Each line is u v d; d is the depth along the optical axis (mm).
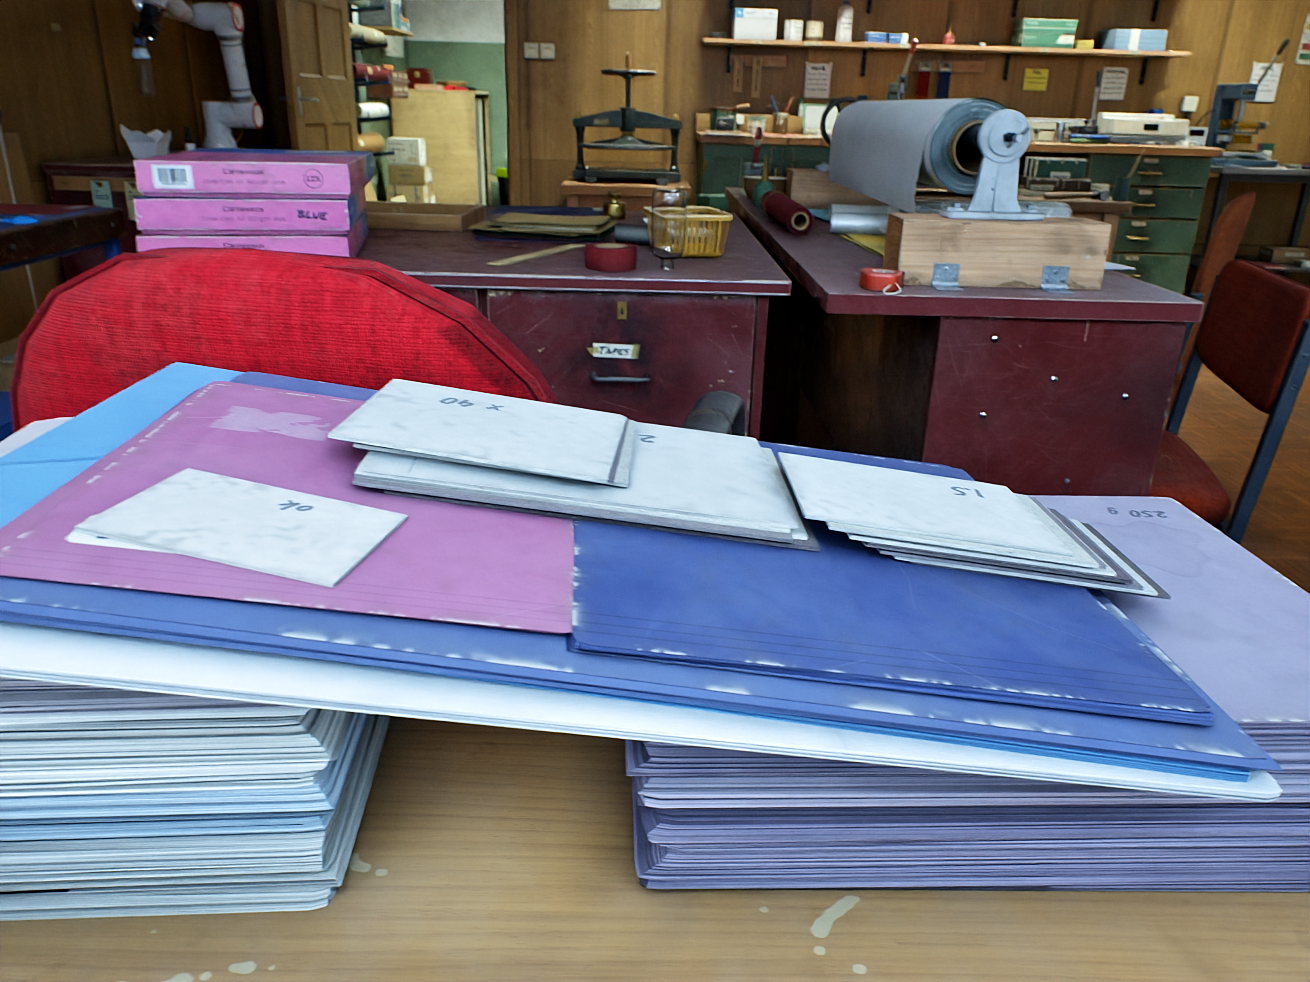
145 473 417
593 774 485
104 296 641
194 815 379
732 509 463
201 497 400
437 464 457
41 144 3681
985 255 1507
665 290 1663
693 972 375
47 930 386
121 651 312
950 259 1509
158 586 334
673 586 398
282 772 374
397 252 1852
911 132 1735
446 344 611
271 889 399
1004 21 5738
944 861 413
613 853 434
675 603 384
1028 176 4277
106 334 650
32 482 403
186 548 358
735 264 1821
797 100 5886
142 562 347
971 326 1473
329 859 405
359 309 608
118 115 4213
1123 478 1563
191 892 397
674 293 1690
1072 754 348
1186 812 414
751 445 563
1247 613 491
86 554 346
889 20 5732
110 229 2480
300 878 398
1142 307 1452
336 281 610
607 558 412
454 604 356
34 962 372
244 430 483
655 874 409
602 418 534
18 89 3540
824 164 2652
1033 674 378
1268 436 1519
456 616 348
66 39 3825
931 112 1679
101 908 394
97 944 380
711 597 394
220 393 528
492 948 384
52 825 379
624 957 381
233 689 304
